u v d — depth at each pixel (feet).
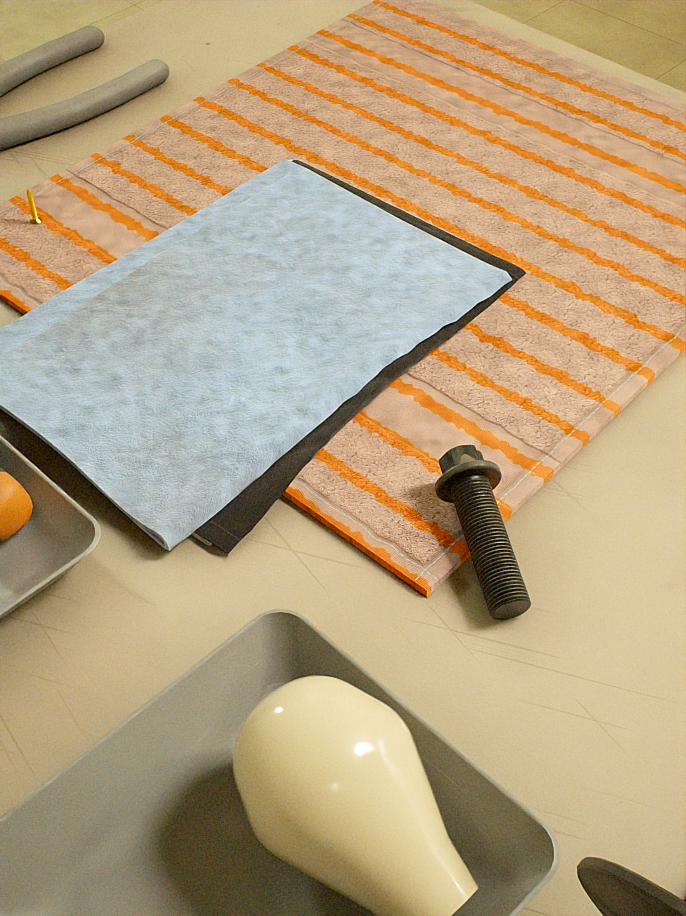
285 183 2.001
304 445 1.599
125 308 1.785
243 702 1.331
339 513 1.547
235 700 1.324
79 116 2.196
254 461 1.562
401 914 1.113
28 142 2.183
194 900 1.209
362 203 1.958
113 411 1.634
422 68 2.314
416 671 1.397
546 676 1.390
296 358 1.703
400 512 1.546
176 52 2.399
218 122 2.194
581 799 1.284
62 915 1.201
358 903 1.141
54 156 2.150
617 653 1.410
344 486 1.578
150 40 2.434
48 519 1.529
